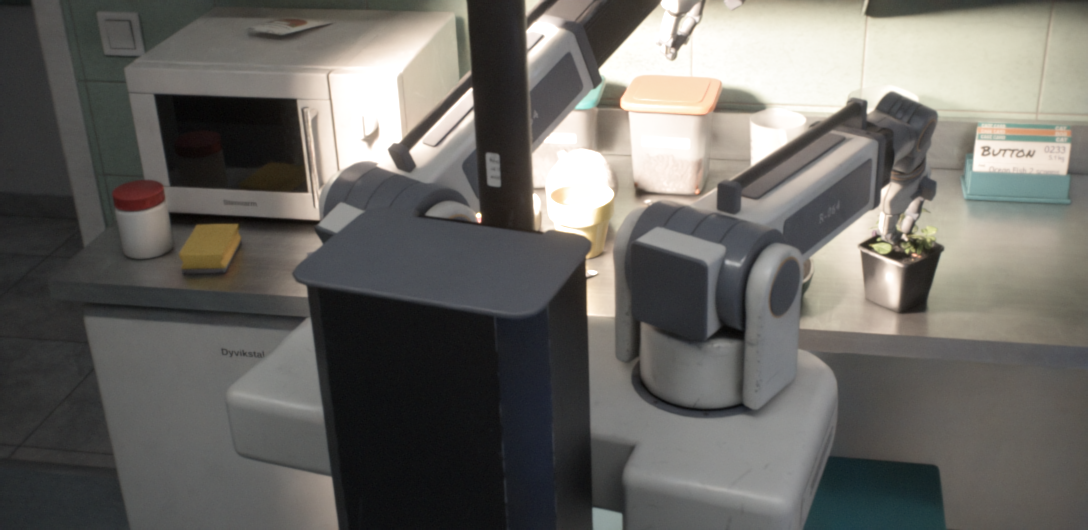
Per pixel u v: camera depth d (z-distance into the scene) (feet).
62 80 8.517
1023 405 8.225
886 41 7.448
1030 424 8.275
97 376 7.079
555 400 3.599
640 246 4.065
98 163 8.795
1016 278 6.398
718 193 4.231
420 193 4.398
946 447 8.463
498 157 3.892
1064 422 8.224
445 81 7.579
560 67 4.806
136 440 7.224
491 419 3.540
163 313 6.809
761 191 4.354
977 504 8.610
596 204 6.817
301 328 4.814
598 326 4.756
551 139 7.378
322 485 7.119
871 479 7.940
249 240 7.060
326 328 3.615
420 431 3.653
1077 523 8.533
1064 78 7.354
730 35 7.601
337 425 3.760
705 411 4.228
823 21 7.464
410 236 3.792
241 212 7.218
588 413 3.895
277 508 7.253
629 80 7.837
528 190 3.982
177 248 6.998
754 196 4.321
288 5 8.031
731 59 7.663
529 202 4.002
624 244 4.256
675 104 7.129
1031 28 7.266
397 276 3.567
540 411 3.571
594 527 6.847
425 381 3.567
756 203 4.295
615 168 7.797
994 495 8.556
